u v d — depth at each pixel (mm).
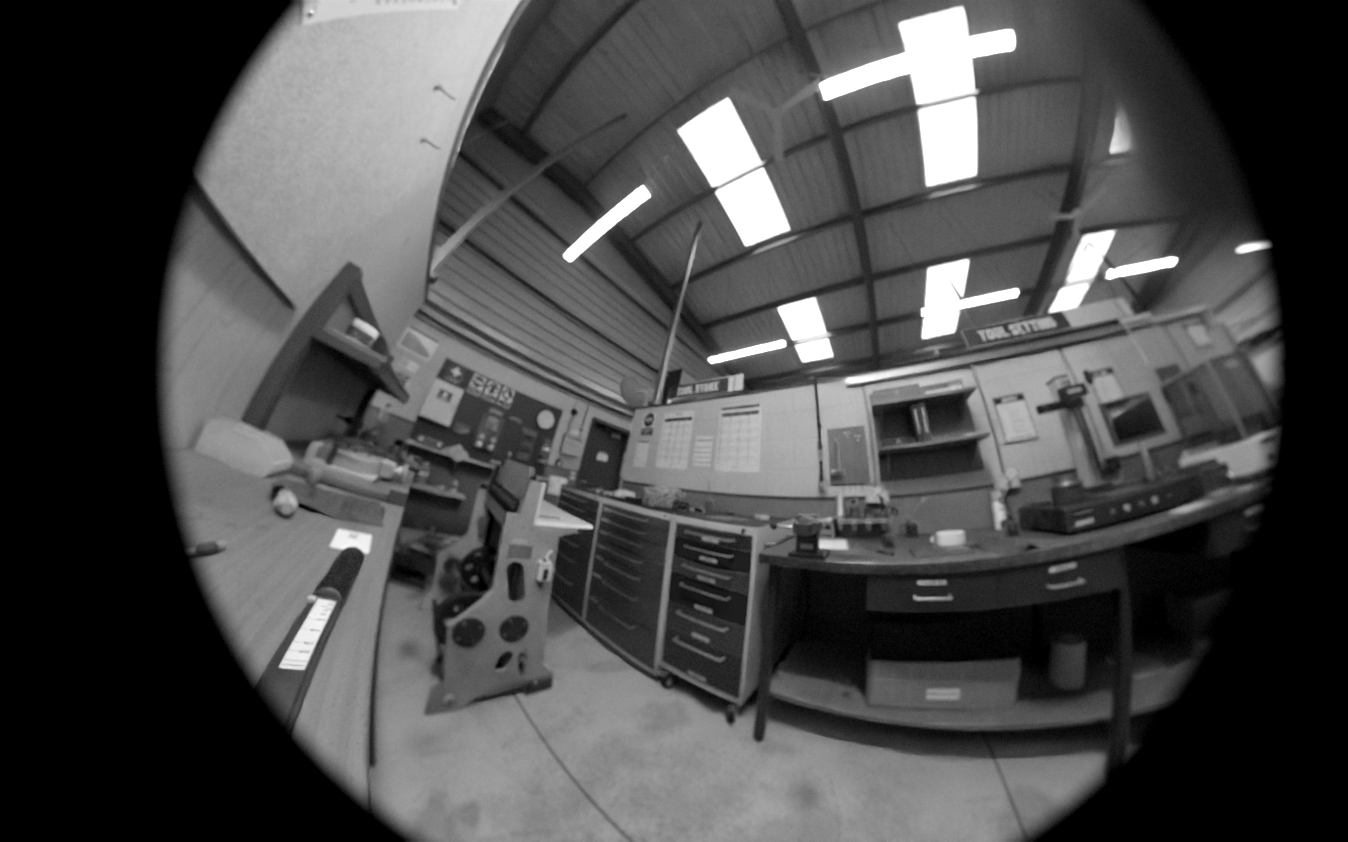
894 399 1327
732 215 4561
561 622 1166
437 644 495
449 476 1970
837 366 7692
